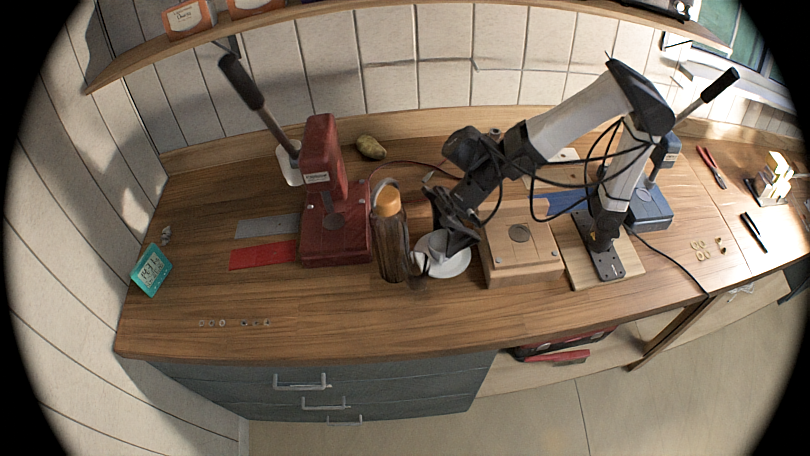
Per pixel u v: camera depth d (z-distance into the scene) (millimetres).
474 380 963
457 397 1110
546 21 793
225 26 573
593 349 1357
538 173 947
